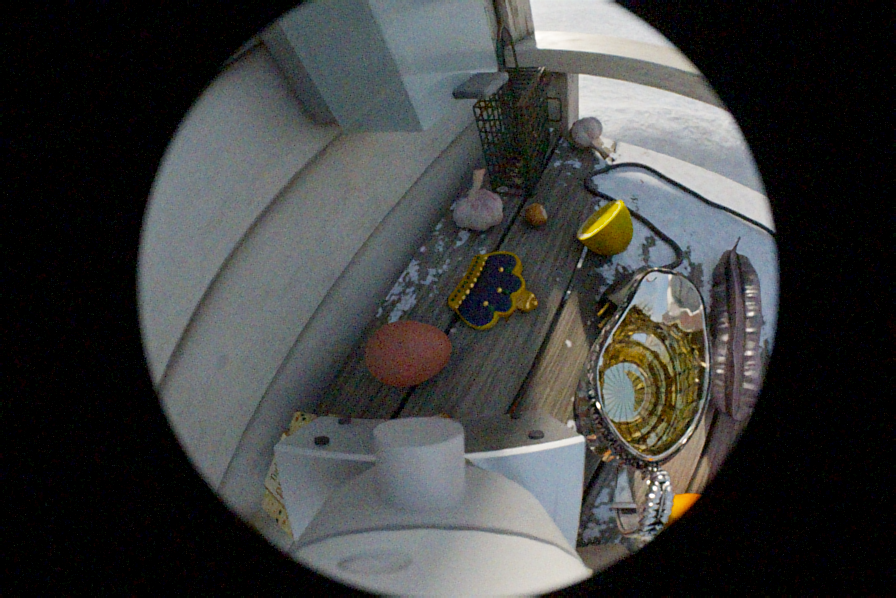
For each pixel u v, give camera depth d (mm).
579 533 145
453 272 299
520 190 335
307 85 134
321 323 264
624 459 104
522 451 79
